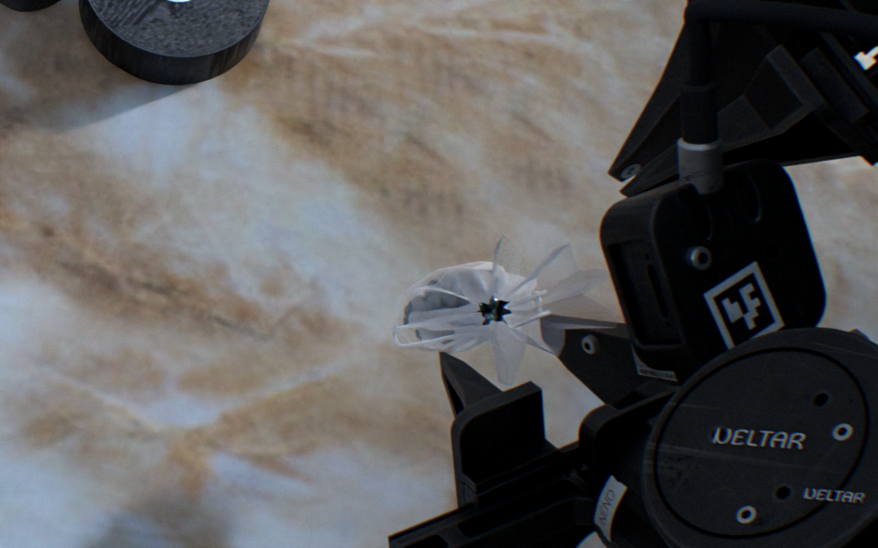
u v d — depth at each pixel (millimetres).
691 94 320
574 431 549
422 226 583
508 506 386
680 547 270
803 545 250
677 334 329
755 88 417
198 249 574
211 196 584
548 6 632
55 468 534
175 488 533
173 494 532
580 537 395
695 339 323
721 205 329
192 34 587
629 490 364
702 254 323
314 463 539
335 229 580
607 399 454
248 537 526
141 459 537
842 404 265
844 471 254
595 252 582
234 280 569
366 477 538
